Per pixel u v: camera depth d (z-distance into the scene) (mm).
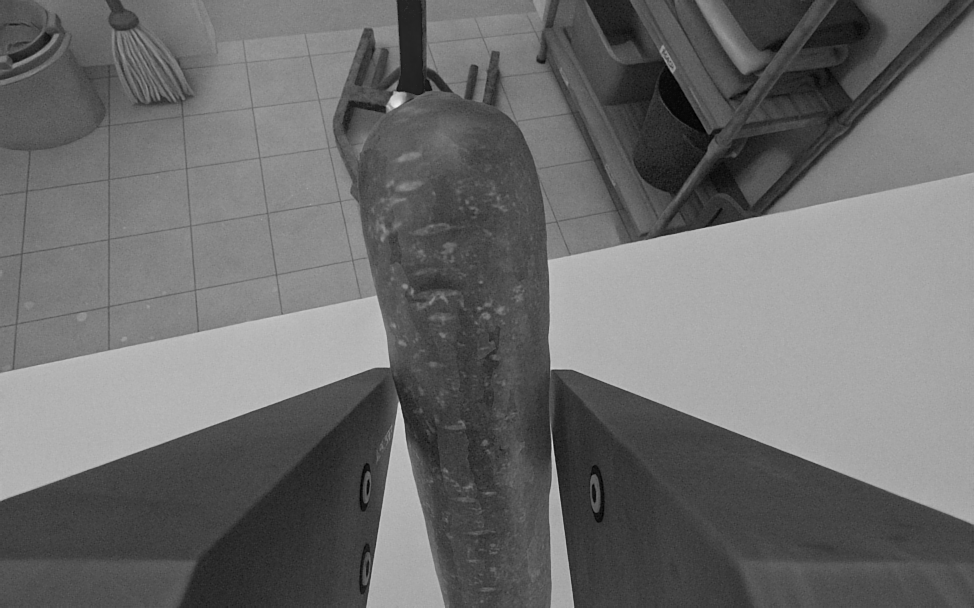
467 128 92
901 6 966
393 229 94
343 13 1791
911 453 338
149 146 1475
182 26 1546
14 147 1411
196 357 316
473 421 101
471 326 95
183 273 1322
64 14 1429
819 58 999
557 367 338
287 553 53
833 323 374
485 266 94
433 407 102
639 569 58
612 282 369
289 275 1350
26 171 1399
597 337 350
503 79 1737
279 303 1315
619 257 379
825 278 391
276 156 1506
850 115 1063
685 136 1202
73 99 1377
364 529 90
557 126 1672
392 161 93
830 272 394
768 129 1076
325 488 66
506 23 1858
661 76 1277
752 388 346
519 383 102
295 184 1472
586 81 1574
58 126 1394
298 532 56
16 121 1330
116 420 296
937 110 946
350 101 1519
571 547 97
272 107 1582
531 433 108
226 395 308
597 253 379
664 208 1397
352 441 81
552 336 347
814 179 1225
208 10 1729
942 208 434
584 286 366
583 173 1600
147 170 1440
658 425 73
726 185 1455
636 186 1420
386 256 97
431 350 98
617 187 1418
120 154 1453
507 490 106
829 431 339
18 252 1299
